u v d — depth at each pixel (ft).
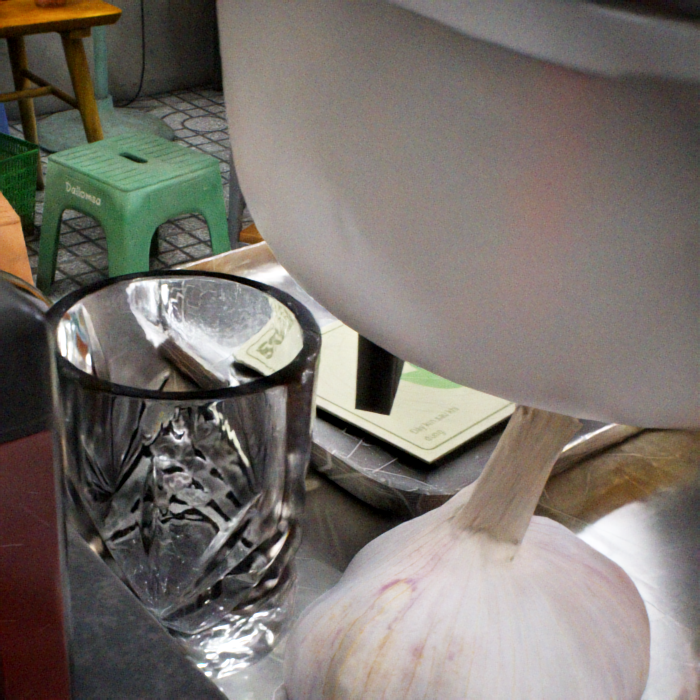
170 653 0.553
